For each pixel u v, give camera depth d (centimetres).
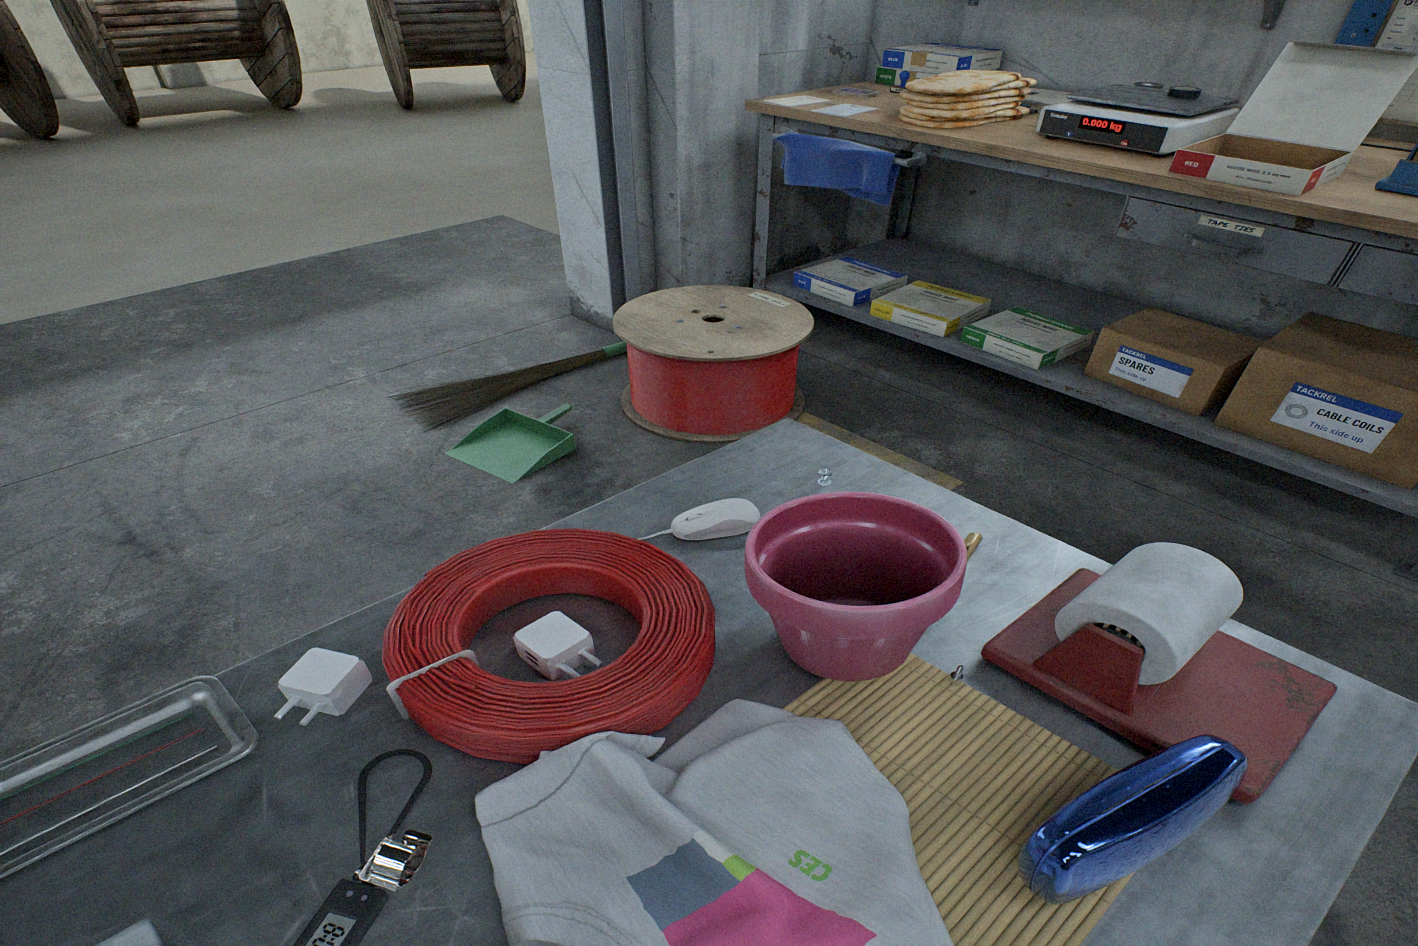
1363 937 111.5
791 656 60.1
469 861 47.9
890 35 265.8
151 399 236.3
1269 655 59.0
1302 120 166.4
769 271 307.2
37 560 177.2
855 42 268.1
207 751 53.7
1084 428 224.7
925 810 50.4
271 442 217.4
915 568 60.2
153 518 189.9
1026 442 218.7
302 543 182.7
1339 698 58.0
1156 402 201.9
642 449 215.2
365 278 314.7
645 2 210.5
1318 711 54.9
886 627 50.5
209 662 153.4
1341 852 48.3
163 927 44.5
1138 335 199.7
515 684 53.7
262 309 290.1
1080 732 55.7
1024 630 61.1
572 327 277.8
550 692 53.2
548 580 65.1
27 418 227.2
